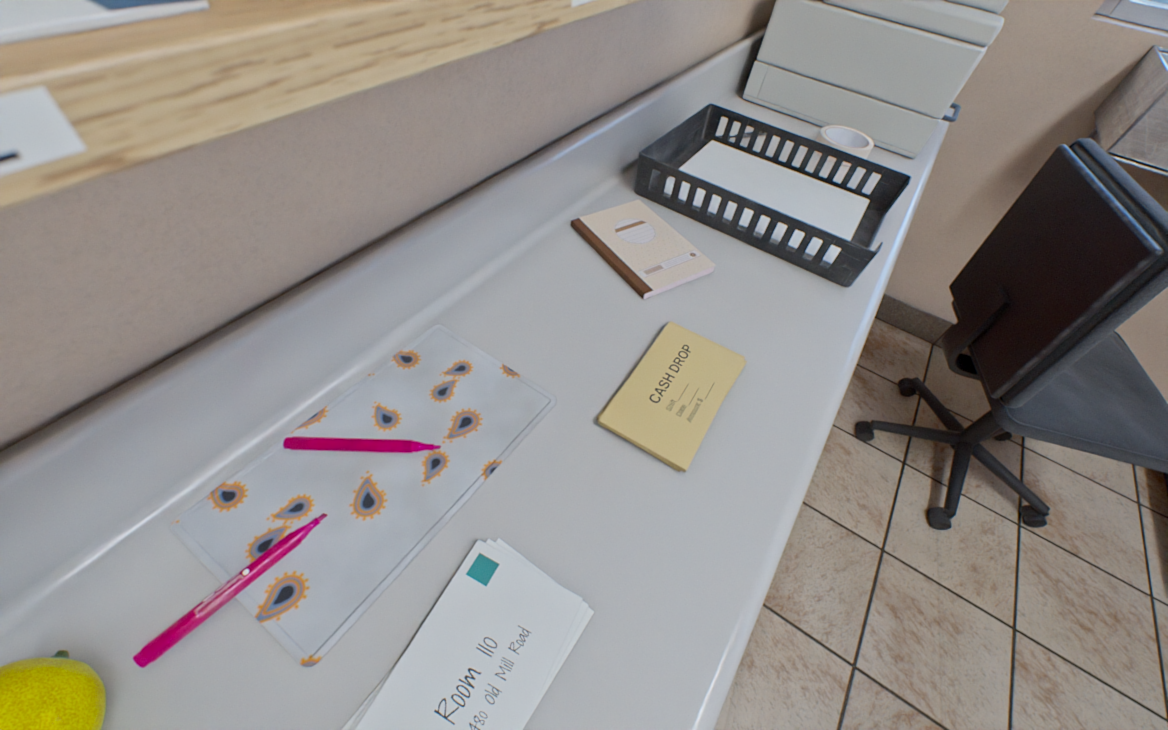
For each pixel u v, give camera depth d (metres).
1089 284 0.869
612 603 0.359
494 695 0.311
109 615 0.321
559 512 0.400
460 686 0.312
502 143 0.535
